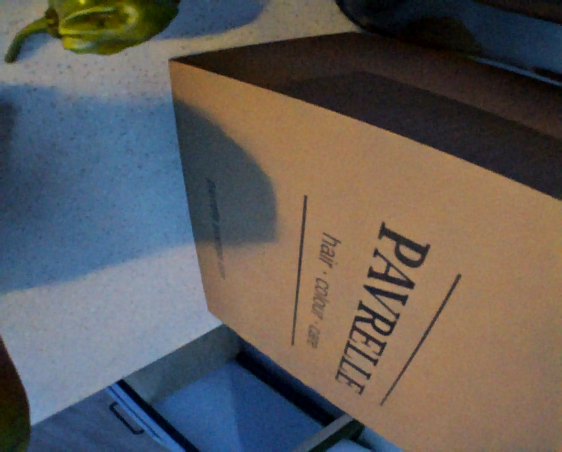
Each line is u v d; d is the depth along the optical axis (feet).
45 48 0.477
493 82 0.592
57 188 0.621
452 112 0.486
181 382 4.032
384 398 0.718
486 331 0.466
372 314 0.603
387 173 0.445
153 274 0.878
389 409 0.729
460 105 0.518
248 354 4.749
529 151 0.414
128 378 3.421
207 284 0.982
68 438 6.238
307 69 0.580
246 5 0.612
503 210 0.373
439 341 0.533
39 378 0.841
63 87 0.528
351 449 2.785
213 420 3.987
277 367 4.296
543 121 0.502
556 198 0.332
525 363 0.448
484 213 0.389
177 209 0.809
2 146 0.524
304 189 0.554
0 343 0.327
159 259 0.862
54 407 0.932
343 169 0.486
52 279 0.717
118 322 0.899
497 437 0.557
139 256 0.822
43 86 0.509
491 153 0.393
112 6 0.397
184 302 1.004
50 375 0.858
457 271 0.451
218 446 3.766
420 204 0.438
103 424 6.638
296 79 0.539
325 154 0.492
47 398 0.896
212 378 4.367
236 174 0.643
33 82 0.497
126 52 0.551
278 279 0.734
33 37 0.457
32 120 0.529
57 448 6.216
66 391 0.926
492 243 0.401
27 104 0.511
